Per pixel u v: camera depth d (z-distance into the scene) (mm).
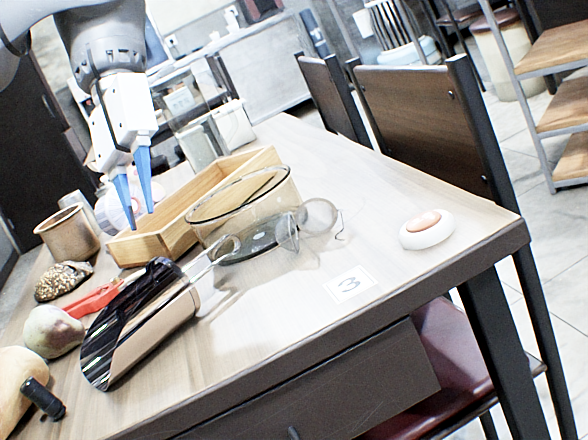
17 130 5535
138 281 800
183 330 776
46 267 1394
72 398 730
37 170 5653
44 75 5490
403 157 1082
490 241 658
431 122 909
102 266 1191
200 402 629
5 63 822
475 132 796
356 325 646
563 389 908
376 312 647
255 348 660
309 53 5466
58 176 5709
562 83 2577
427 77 847
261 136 1617
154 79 5189
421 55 2876
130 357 707
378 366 668
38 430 688
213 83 5323
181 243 1030
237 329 717
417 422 858
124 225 1265
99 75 832
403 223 780
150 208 792
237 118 1591
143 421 623
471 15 3821
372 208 867
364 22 5374
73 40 840
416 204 814
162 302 738
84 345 749
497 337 728
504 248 664
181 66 5227
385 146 1136
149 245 1032
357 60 1094
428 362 681
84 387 745
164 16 5623
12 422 687
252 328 704
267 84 5446
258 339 675
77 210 1264
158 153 5345
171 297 746
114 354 690
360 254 755
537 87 3454
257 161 1181
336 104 1382
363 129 1304
